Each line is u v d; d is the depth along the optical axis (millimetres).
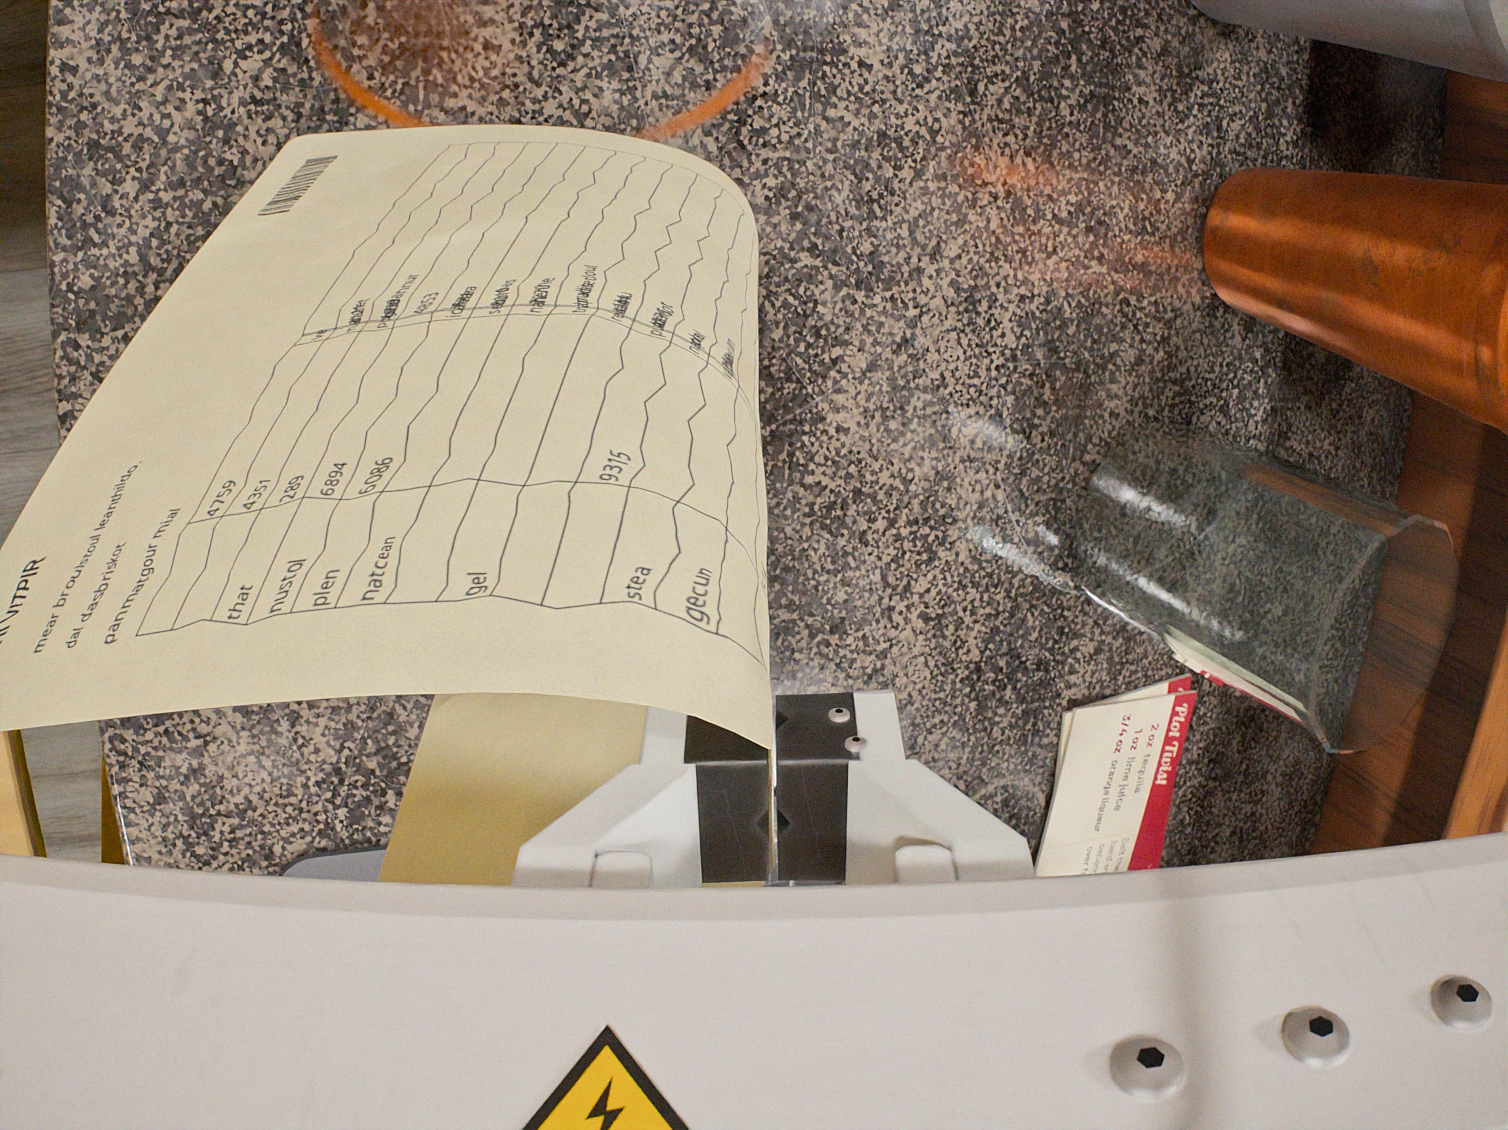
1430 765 586
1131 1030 92
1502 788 473
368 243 262
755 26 376
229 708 381
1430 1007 89
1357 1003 91
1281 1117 82
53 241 311
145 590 183
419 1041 94
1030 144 431
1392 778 611
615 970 101
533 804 234
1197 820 604
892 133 408
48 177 305
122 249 321
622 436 188
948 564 479
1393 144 511
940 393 451
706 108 379
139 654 172
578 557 165
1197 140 462
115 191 315
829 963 101
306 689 156
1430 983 91
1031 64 420
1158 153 456
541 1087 90
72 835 1283
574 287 230
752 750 145
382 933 105
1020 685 516
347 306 238
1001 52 413
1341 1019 89
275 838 402
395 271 246
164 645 172
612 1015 97
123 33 299
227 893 110
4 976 97
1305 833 658
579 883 123
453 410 197
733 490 191
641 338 217
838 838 148
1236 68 458
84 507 209
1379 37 356
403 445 192
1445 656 573
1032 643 511
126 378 242
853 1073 90
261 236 282
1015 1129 84
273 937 104
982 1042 92
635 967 101
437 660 154
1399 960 94
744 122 386
